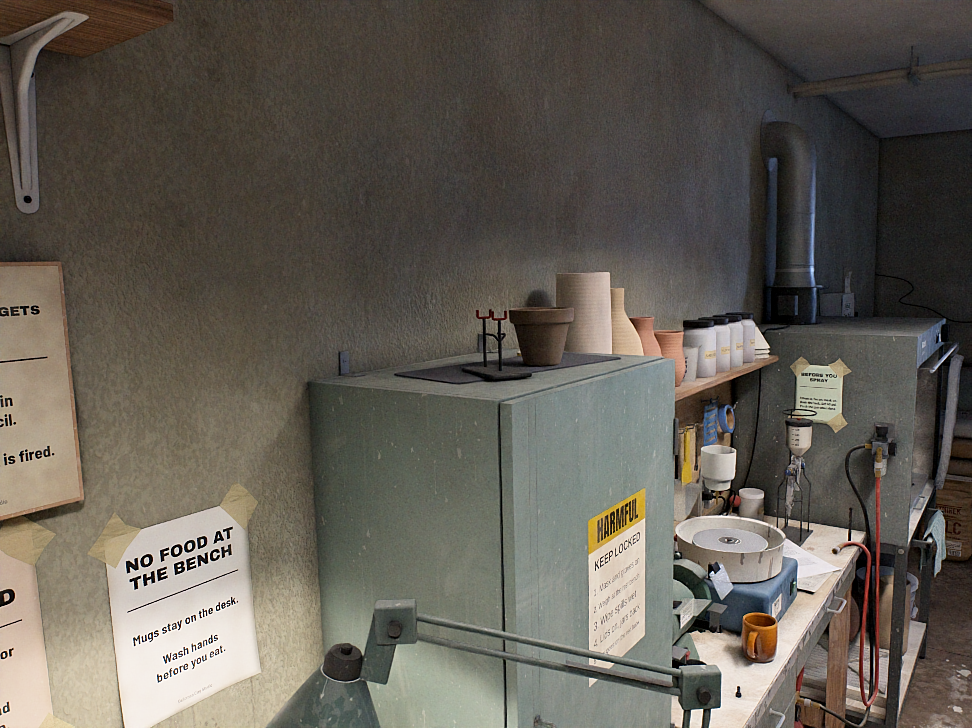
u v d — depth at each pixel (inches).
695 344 87.13
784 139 119.63
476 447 40.12
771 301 125.38
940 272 202.02
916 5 99.12
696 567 72.21
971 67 118.18
